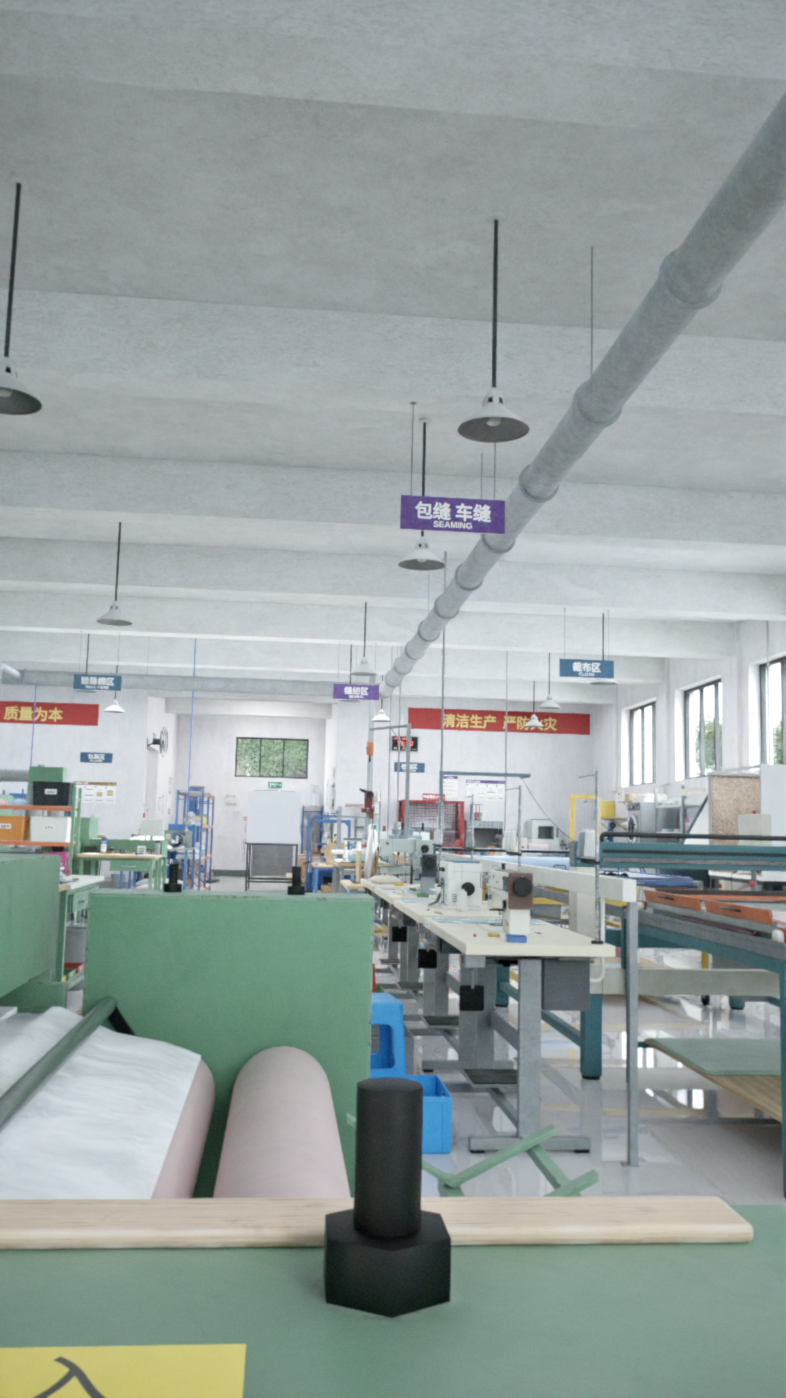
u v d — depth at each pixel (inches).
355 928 109.90
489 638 563.74
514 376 243.81
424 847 336.43
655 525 355.06
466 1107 182.62
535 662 673.92
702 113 146.15
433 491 349.36
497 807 829.46
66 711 807.65
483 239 211.33
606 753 805.46
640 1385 13.31
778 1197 140.31
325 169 190.21
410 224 206.76
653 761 721.77
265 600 550.11
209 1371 13.34
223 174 192.41
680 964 399.98
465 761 831.46
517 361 244.32
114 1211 17.96
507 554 448.00
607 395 192.39
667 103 144.34
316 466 345.67
